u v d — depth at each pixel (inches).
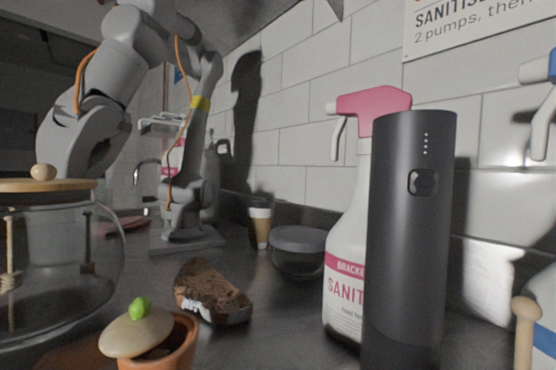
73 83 144.37
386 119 5.49
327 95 18.51
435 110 4.92
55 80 138.68
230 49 29.42
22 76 129.35
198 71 22.75
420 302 5.09
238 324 9.77
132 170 79.63
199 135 21.05
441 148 4.96
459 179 12.04
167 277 13.65
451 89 12.32
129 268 14.63
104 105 12.35
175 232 18.96
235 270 14.95
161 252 16.96
